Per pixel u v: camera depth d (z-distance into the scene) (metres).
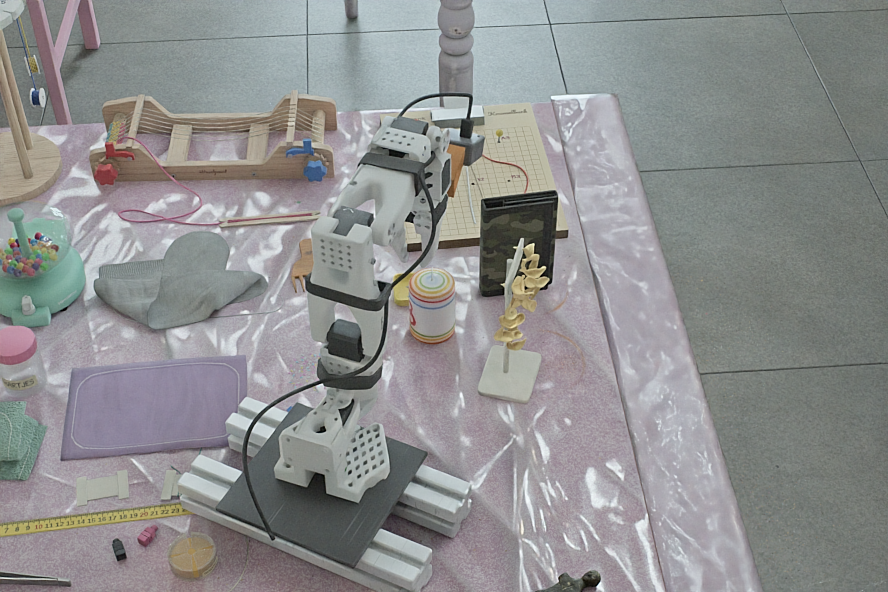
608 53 3.222
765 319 2.556
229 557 1.253
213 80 3.141
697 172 2.886
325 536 1.210
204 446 1.347
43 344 1.456
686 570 1.242
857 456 2.310
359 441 1.271
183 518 1.286
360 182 1.194
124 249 1.570
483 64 3.189
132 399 1.395
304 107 1.713
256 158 1.674
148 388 1.406
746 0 3.398
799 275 2.646
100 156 1.634
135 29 3.302
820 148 2.947
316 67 3.180
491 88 3.116
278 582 1.232
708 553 1.256
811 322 2.550
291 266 1.548
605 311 1.493
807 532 2.193
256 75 3.156
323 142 1.680
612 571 1.241
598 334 1.467
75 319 1.485
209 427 1.365
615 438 1.358
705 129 2.999
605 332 1.472
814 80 3.139
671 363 1.435
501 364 1.426
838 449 2.321
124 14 3.353
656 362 1.436
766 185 2.853
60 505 1.297
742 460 2.303
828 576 2.130
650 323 1.479
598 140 1.724
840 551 2.165
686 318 2.558
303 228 1.597
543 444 1.352
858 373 2.453
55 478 1.321
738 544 1.263
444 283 1.417
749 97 3.089
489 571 1.241
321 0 3.401
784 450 2.320
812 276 2.644
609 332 1.470
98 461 1.337
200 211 1.621
